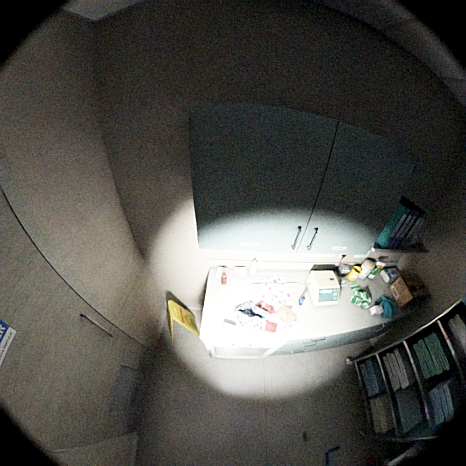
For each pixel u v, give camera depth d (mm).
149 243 1234
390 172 466
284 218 648
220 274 1251
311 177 527
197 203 617
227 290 1185
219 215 650
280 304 1097
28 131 260
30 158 307
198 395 1141
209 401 1102
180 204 1000
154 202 990
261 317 1001
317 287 1055
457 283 572
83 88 432
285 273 1335
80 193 620
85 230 681
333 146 446
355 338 1228
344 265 1280
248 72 525
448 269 687
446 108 337
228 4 291
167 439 748
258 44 431
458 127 363
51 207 455
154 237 1189
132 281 1171
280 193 577
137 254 1257
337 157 468
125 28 316
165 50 439
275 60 477
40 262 401
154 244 1239
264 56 469
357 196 556
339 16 254
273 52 452
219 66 509
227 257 1302
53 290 455
